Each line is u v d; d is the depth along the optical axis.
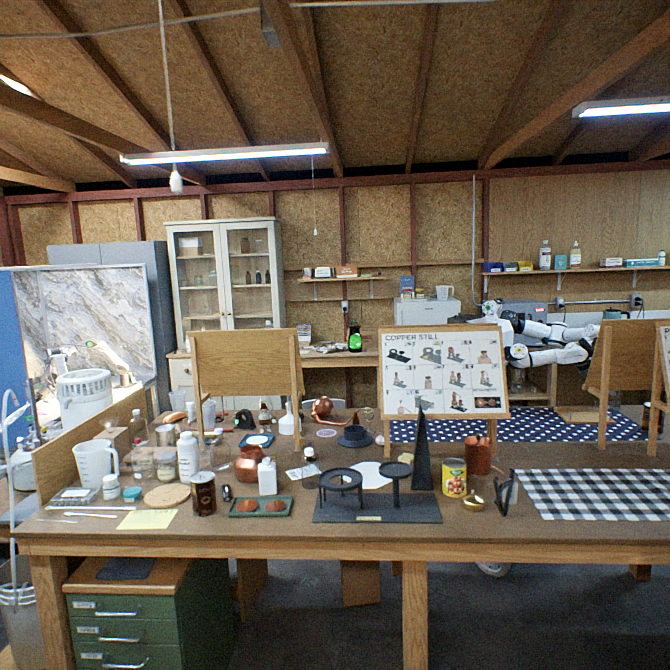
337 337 4.328
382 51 2.661
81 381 2.104
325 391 4.427
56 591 1.477
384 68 2.805
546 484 1.565
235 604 2.293
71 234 4.363
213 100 3.089
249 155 2.808
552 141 3.689
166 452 1.728
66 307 3.793
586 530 1.308
